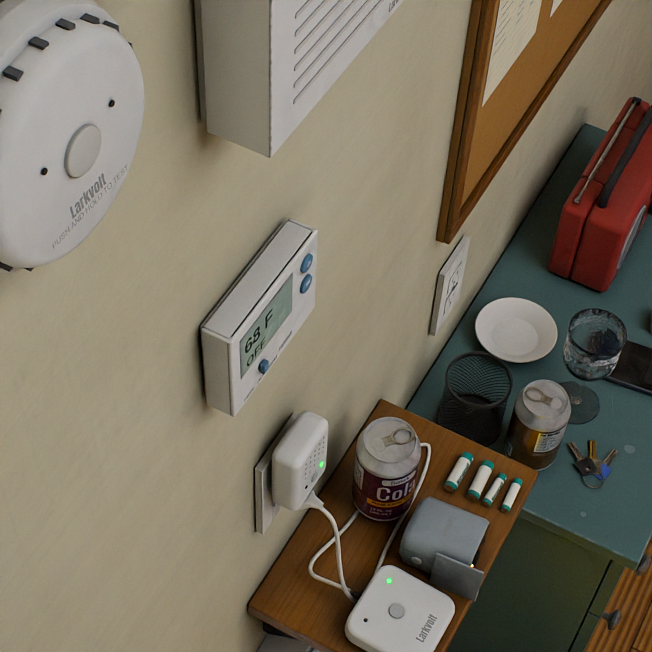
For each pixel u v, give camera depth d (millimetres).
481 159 1374
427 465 1395
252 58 660
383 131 1048
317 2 677
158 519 945
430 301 1484
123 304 736
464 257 1507
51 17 506
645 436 1590
